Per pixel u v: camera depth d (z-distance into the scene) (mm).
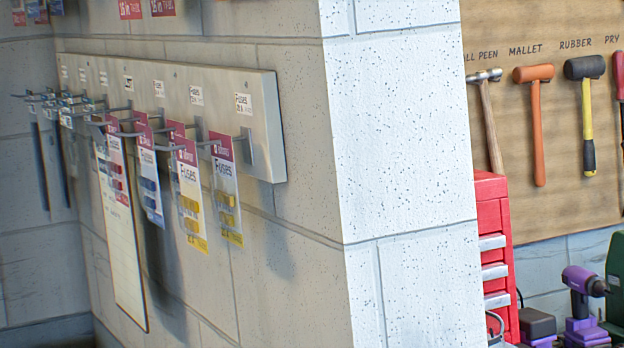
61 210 2532
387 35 1143
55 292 2543
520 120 3013
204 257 1630
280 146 1252
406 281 1179
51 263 2533
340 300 1174
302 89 1181
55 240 2532
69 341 2567
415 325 1188
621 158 3169
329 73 1119
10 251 2492
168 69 1576
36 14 2064
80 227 2539
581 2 3062
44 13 2232
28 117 2482
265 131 1247
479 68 2943
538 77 2971
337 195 1138
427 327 1195
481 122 2961
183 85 1519
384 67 1144
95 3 2039
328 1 1111
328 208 1166
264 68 1278
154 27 1689
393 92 1151
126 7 1436
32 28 2468
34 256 2515
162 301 1914
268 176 1260
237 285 1502
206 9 1441
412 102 1162
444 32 1170
